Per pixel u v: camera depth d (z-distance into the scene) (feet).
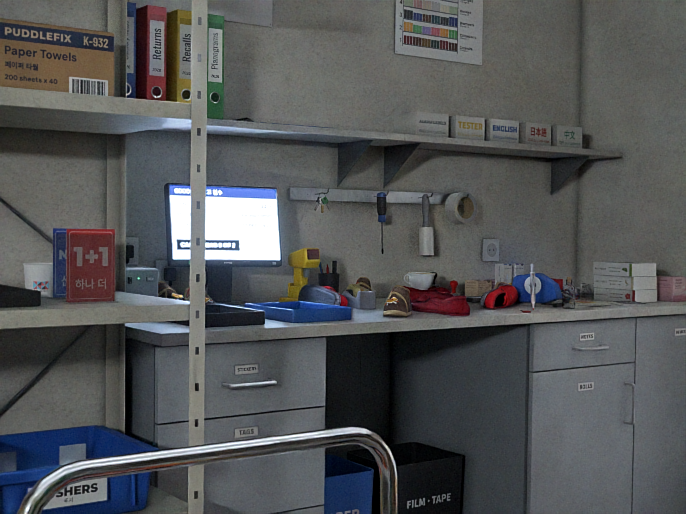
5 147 7.637
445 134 11.642
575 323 10.583
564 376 10.516
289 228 11.246
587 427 10.747
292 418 8.605
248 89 10.886
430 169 12.382
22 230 7.732
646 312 11.137
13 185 7.681
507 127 12.207
